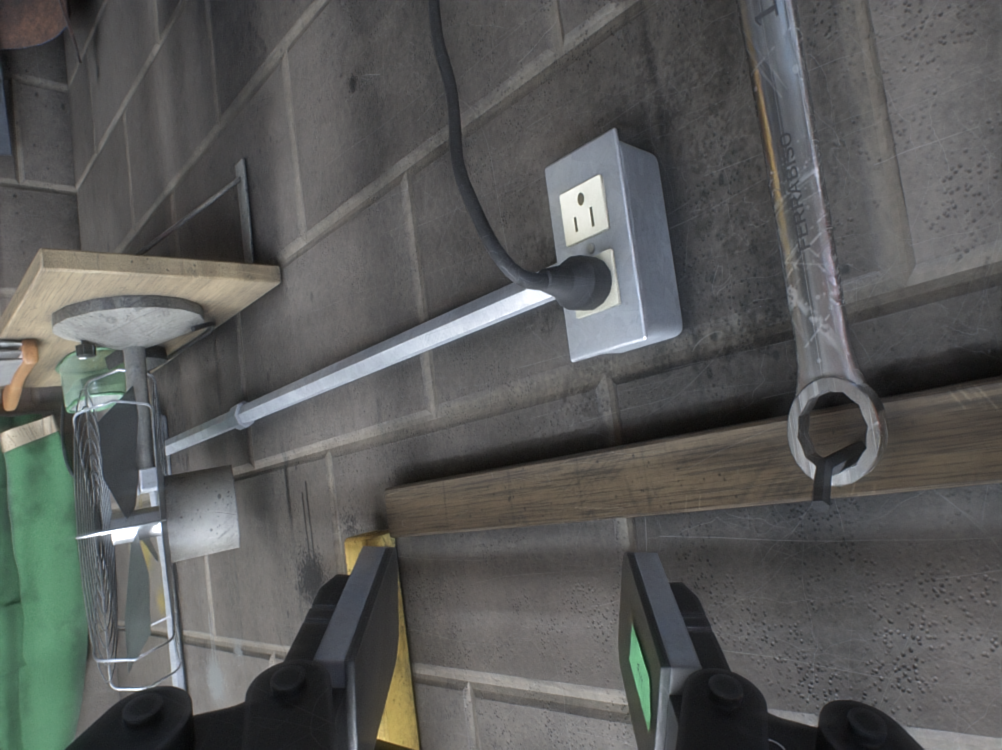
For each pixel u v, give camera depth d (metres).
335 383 0.678
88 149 1.384
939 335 0.329
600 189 0.397
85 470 0.715
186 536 0.770
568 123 0.490
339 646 0.103
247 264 0.772
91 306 0.721
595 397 0.483
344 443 0.729
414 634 0.648
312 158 0.747
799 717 0.388
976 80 0.314
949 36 0.321
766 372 0.393
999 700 0.318
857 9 0.352
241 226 0.867
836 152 0.360
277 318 0.821
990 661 0.320
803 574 0.382
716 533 0.420
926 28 0.328
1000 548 0.315
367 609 0.113
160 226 1.099
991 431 0.296
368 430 0.692
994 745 0.321
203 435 0.927
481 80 0.552
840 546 0.367
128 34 1.176
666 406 0.441
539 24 0.505
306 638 0.112
